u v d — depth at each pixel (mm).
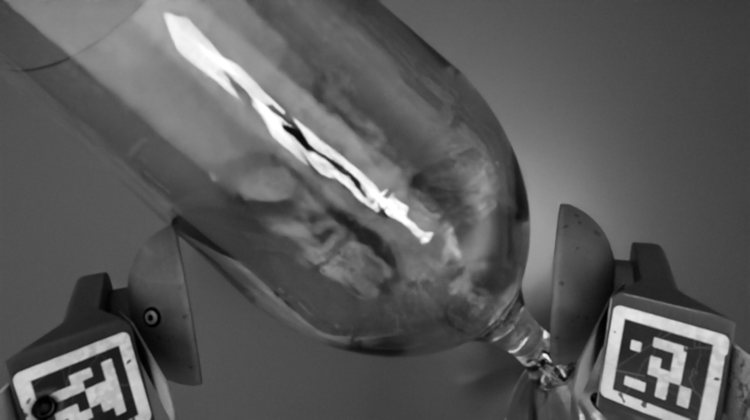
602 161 198
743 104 198
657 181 199
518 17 191
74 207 190
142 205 191
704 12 194
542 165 197
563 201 198
